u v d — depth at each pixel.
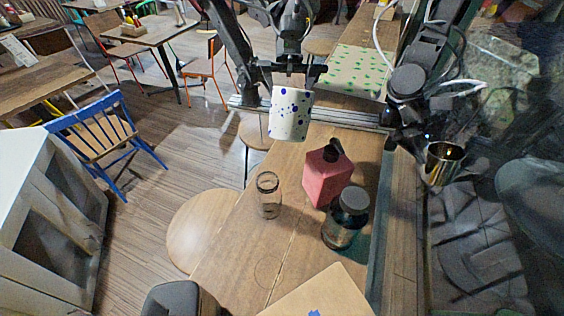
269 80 0.440
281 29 0.381
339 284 0.404
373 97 0.831
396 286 1.301
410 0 1.789
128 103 2.599
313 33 4.205
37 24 2.314
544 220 0.836
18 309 0.792
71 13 4.253
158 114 2.452
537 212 0.859
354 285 0.402
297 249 0.448
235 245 0.454
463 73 1.703
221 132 2.245
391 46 1.169
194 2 3.779
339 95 0.842
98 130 1.596
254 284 0.405
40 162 1.037
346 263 0.430
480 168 1.352
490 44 1.505
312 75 0.443
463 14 0.547
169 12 5.158
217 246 0.453
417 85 0.429
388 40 1.227
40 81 1.497
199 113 2.465
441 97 0.418
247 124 1.167
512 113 1.532
